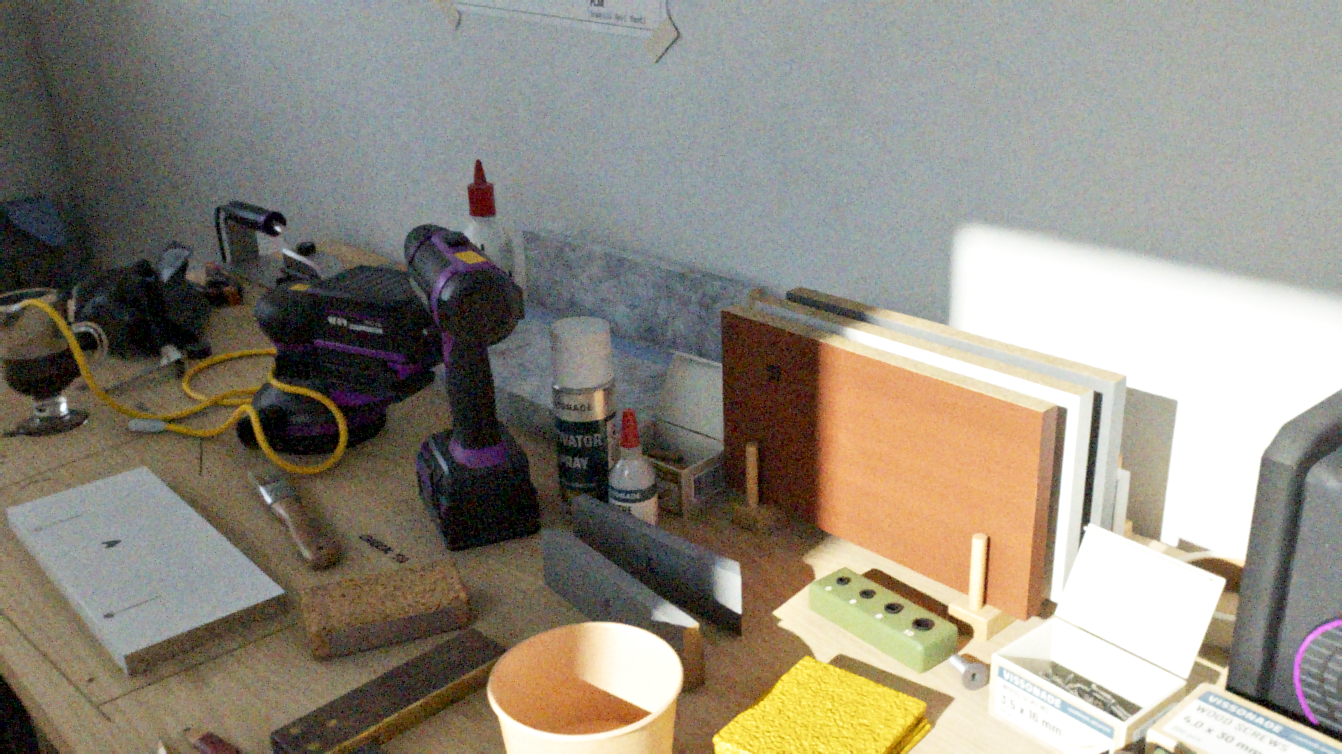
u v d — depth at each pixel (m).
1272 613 0.749
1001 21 1.009
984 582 0.898
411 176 1.756
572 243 1.410
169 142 2.379
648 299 1.342
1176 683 0.773
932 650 0.856
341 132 1.871
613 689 0.807
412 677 0.848
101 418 1.320
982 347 0.934
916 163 1.110
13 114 2.782
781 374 0.997
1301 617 0.743
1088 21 0.955
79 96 2.681
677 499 1.071
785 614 0.933
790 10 1.168
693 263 1.367
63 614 0.968
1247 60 0.876
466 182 1.657
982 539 0.876
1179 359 0.977
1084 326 1.031
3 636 0.942
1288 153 0.873
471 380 1.006
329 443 1.221
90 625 0.944
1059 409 0.855
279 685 0.873
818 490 1.002
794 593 0.959
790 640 0.902
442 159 1.685
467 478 1.013
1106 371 0.879
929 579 0.971
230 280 1.681
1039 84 1.000
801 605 0.944
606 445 1.045
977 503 0.883
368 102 1.788
